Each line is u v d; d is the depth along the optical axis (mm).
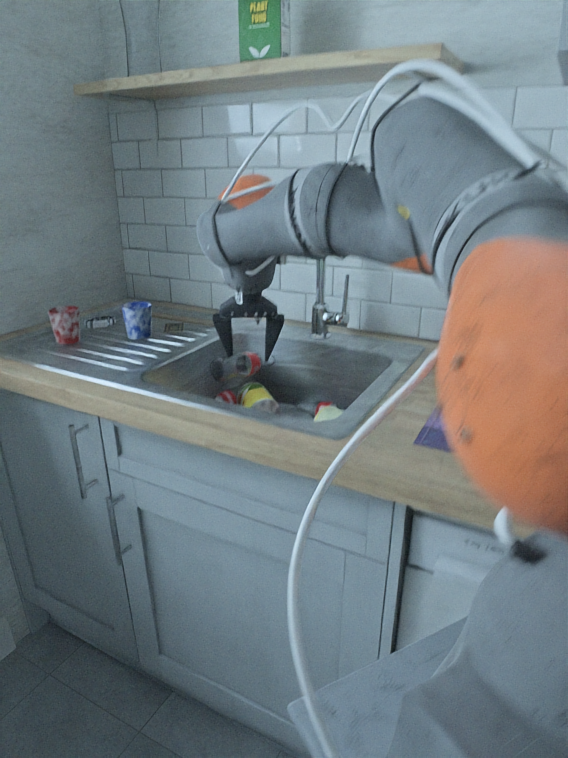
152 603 1171
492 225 379
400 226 637
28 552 1388
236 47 1238
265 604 989
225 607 1052
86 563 1258
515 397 243
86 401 965
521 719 328
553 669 316
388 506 770
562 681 311
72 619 1381
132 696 1363
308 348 1242
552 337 240
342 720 483
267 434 816
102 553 1192
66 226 1429
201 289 1525
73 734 1262
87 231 1495
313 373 1254
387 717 485
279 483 868
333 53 950
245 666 1089
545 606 338
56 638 1535
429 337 1248
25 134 1270
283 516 878
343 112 1167
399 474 708
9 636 1471
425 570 802
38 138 1303
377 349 1182
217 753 1224
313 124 1208
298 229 755
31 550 1376
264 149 1287
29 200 1315
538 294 261
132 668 1444
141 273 1616
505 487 260
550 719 314
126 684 1396
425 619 831
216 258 896
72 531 1238
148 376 1068
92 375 1039
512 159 475
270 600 979
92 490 1124
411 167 523
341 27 1112
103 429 1033
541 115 990
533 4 938
